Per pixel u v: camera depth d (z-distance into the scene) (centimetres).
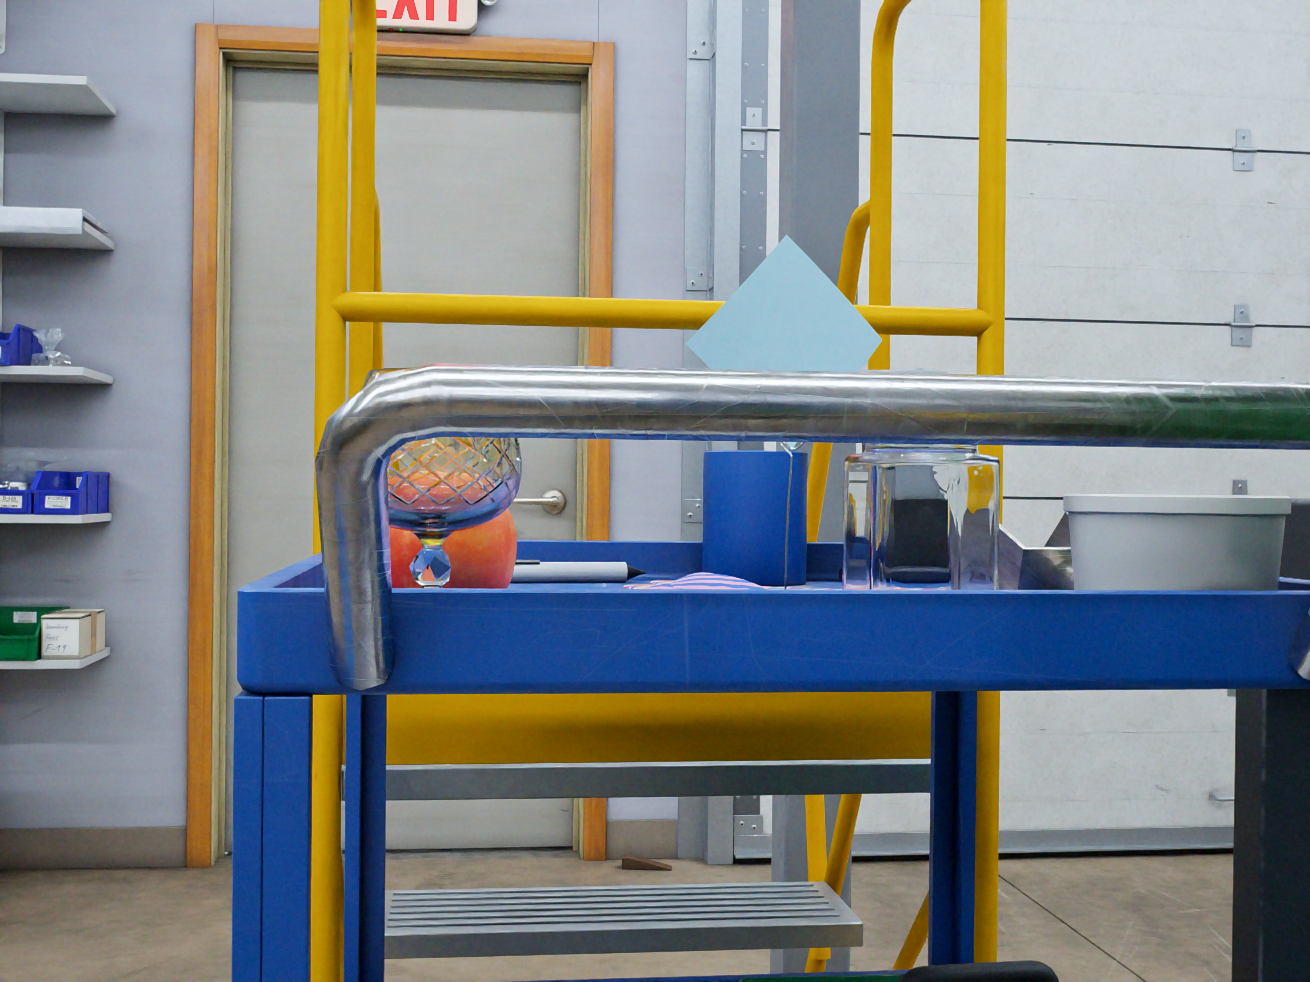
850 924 166.6
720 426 51.2
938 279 394.4
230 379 387.6
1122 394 52.9
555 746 127.5
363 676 58.2
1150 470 401.7
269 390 388.8
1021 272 397.1
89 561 374.2
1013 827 397.3
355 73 159.8
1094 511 69.7
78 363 373.7
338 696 124.7
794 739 130.0
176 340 376.6
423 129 393.4
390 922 163.8
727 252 385.6
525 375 50.5
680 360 392.2
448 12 379.8
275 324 388.9
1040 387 52.6
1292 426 53.6
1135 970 302.6
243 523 388.1
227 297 385.8
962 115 395.1
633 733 128.3
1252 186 405.0
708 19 392.6
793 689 61.9
